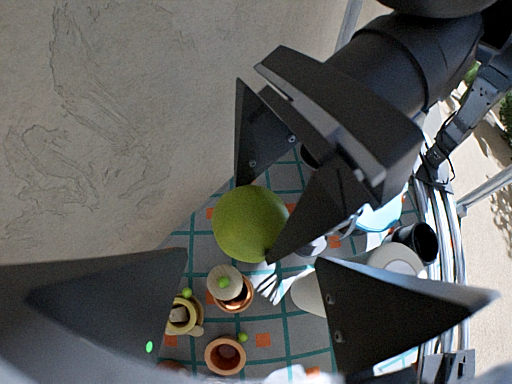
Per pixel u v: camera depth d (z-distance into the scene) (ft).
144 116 0.747
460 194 4.376
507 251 3.084
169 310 0.253
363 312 0.175
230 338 0.635
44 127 0.371
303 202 0.218
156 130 0.859
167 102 0.805
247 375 0.615
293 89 0.238
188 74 0.790
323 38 1.506
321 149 0.171
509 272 2.664
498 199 4.443
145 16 0.430
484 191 0.853
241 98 0.341
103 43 0.386
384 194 0.222
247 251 0.411
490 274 2.758
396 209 0.833
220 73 0.946
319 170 0.183
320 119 0.180
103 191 0.768
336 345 0.210
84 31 0.306
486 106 0.496
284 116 0.212
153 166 0.990
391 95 0.192
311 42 1.407
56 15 0.209
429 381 0.438
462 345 0.526
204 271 0.888
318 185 0.183
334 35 1.626
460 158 5.539
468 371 0.403
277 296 0.840
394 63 0.174
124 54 0.480
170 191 1.258
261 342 0.713
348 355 0.173
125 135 0.719
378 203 0.286
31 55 0.219
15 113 0.258
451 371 0.419
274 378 0.609
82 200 0.673
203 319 0.732
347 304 0.216
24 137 0.317
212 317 0.767
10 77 0.200
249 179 0.548
